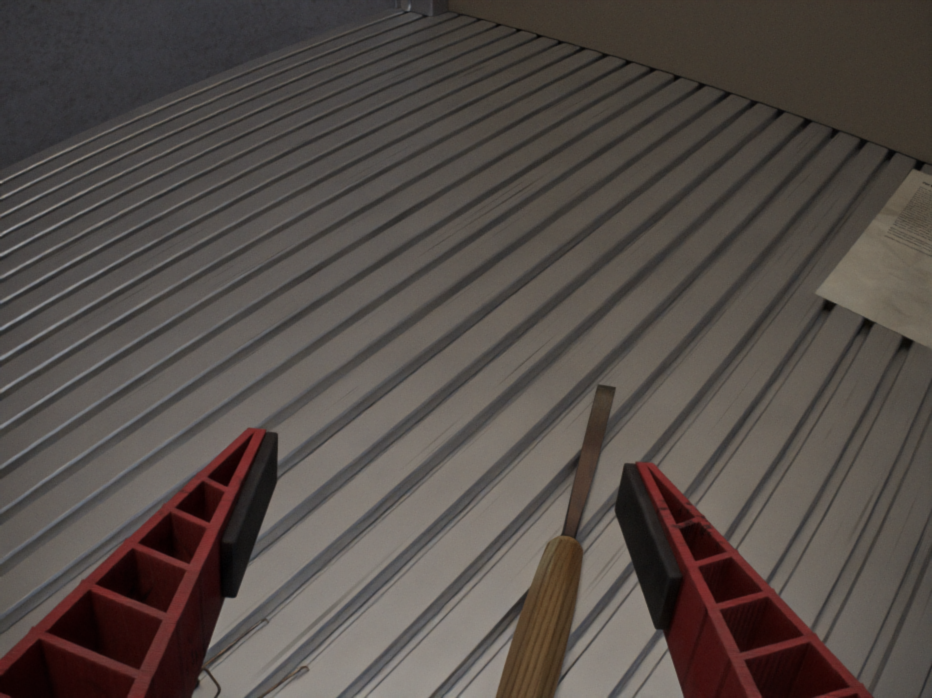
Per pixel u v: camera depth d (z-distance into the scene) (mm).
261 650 396
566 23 1020
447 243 673
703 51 920
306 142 816
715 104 919
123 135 833
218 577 104
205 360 561
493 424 519
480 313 612
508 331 588
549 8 1024
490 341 580
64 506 460
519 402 534
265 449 127
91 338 583
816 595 420
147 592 97
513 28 1074
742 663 87
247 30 1352
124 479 484
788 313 608
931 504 465
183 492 110
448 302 613
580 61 985
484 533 455
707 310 609
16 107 1067
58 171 780
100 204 727
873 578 426
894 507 464
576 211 713
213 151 809
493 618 413
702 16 897
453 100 889
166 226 693
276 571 433
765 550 444
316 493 476
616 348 577
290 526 468
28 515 454
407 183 755
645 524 121
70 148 815
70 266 654
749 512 479
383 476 485
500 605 419
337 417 523
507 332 587
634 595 423
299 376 550
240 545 107
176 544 106
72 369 552
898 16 752
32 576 421
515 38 1044
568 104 885
